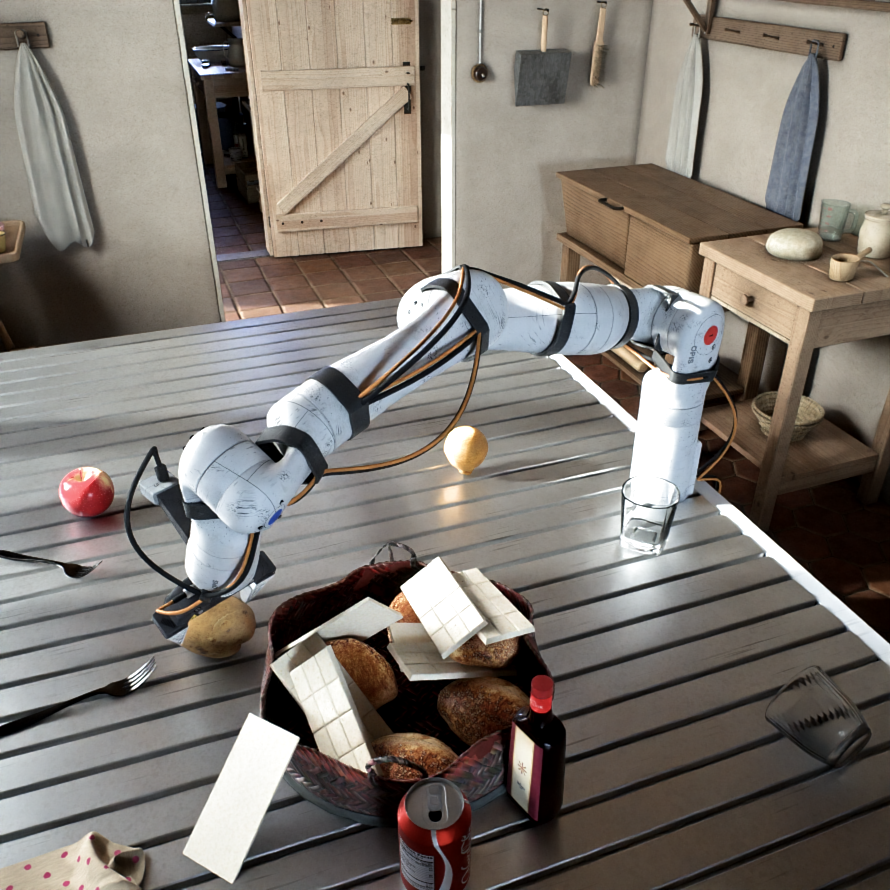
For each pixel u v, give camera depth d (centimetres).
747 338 305.6
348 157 472.4
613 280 115.8
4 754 91.2
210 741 93.5
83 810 85.0
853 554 257.1
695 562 118.8
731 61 311.5
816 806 85.4
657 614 110.4
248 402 159.6
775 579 115.9
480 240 375.1
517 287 94.9
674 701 97.3
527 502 131.4
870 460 269.1
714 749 91.5
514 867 79.9
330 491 134.1
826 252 254.7
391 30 444.2
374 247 502.9
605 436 148.7
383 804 81.8
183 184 319.5
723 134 323.4
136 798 86.4
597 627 107.7
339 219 487.1
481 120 348.1
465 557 119.9
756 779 88.2
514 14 331.5
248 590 101.1
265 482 73.7
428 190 511.6
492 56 336.7
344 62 446.7
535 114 354.9
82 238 309.5
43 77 281.1
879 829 83.1
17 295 318.0
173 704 96.9
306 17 432.5
